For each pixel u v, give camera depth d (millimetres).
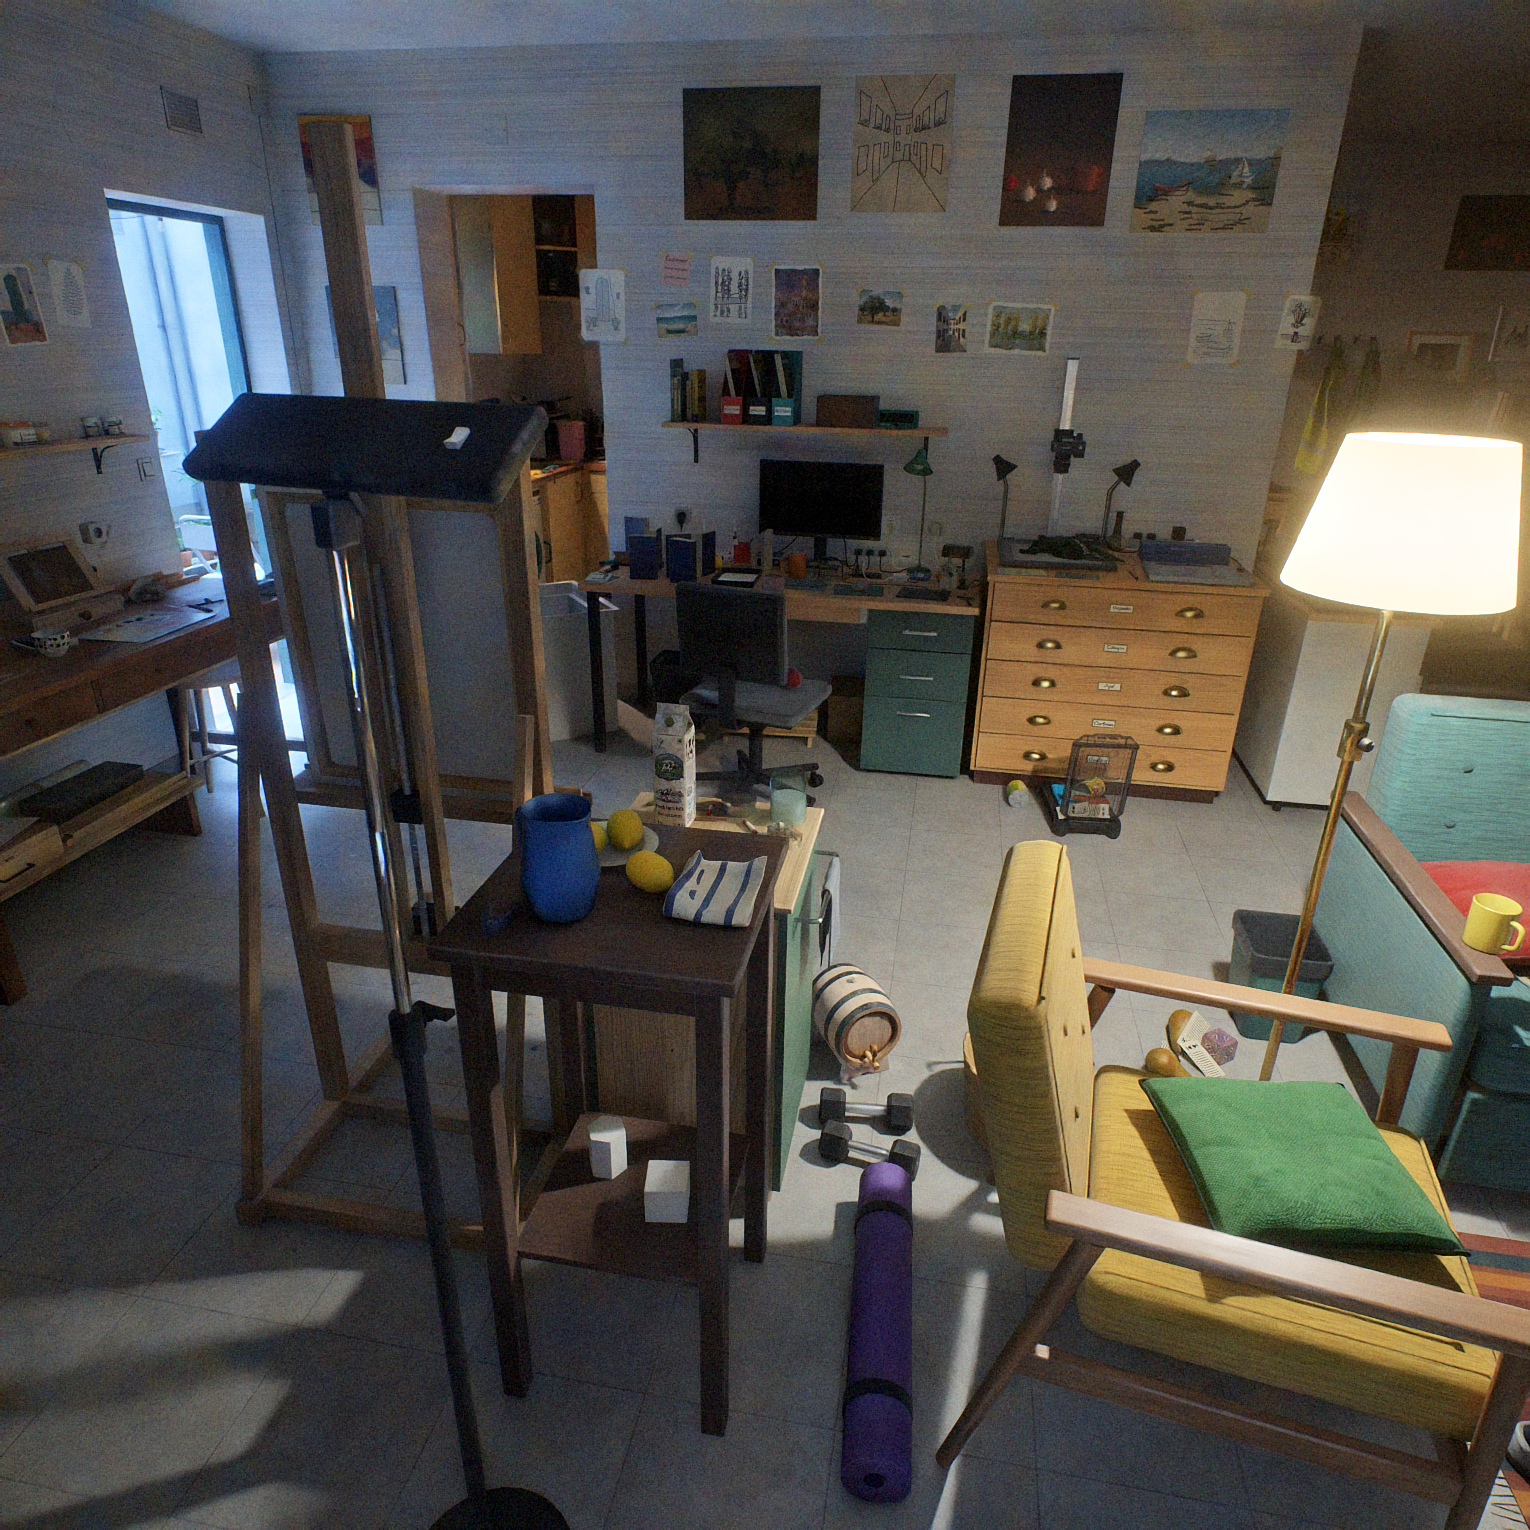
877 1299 1812
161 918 3134
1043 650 3890
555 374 7003
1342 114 3683
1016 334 4148
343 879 3375
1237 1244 1345
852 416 4185
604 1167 1782
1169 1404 1458
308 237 4512
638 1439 1685
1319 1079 2541
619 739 4578
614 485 4691
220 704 4908
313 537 1892
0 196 3186
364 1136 2305
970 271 4092
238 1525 1554
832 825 3811
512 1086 1915
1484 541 1595
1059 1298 1439
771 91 3961
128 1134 2298
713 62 3976
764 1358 1822
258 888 1985
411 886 3340
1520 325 5884
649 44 3991
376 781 983
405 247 4453
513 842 1851
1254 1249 1338
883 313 4208
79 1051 2556
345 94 4260
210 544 5212
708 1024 1364
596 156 4178
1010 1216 1488
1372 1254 1535
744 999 1927
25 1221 2071
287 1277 1960
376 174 4351
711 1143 1444
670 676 4604
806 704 3701
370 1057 2464
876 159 3986
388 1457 1651
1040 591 3808
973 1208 2145
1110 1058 2601
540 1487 1612
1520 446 1600
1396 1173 1562
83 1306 1895
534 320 6311
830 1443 1685
